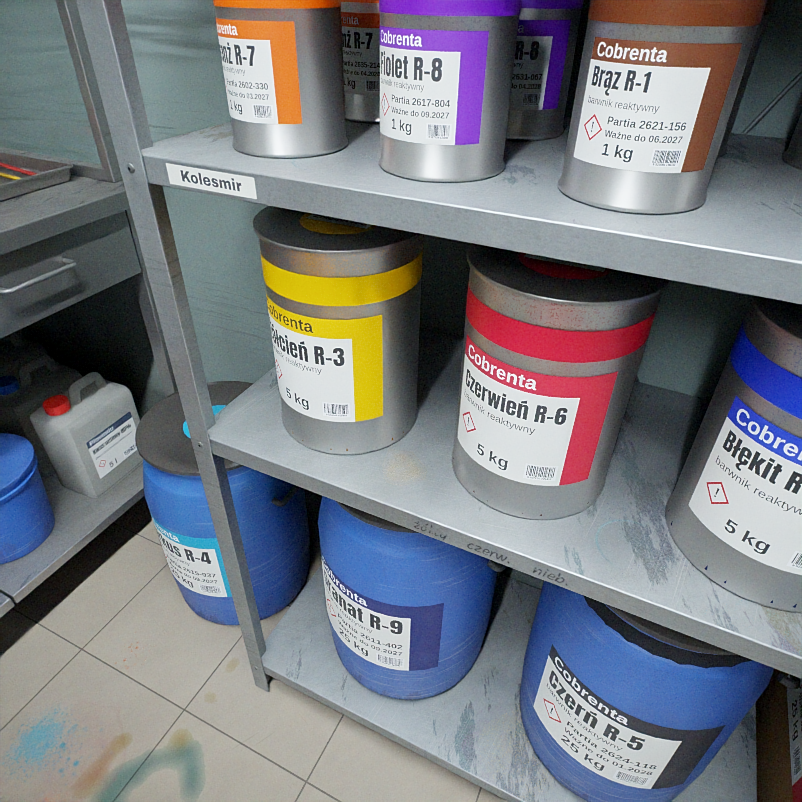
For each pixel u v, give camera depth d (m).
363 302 0.661
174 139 0.646
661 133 0.425
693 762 0.834
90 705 1.200
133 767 1.107
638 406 0.893
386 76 0.502
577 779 0.939
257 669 1.179
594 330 0.548
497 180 0.533
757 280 0.404
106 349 1.609
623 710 0.783
